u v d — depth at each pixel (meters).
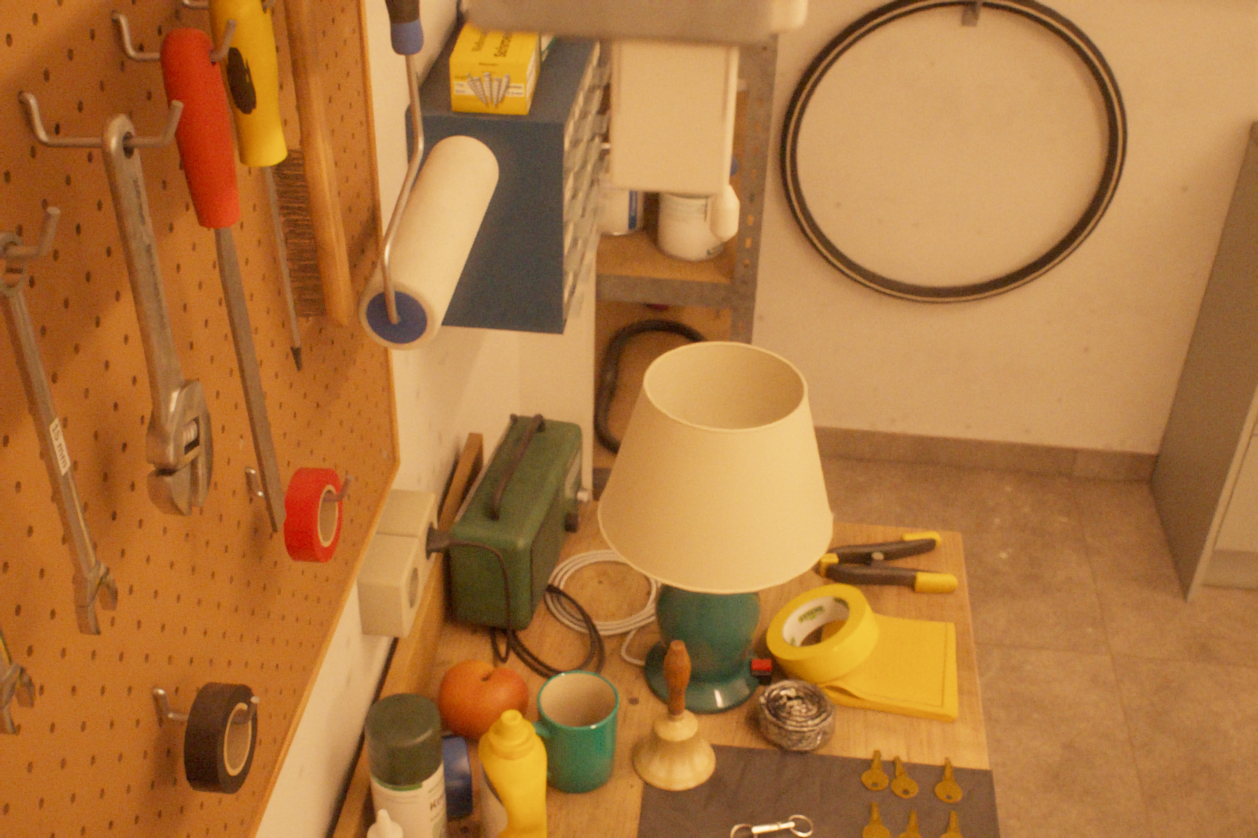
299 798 1.218
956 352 3.277
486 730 1.466
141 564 0.786
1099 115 2.927
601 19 0.202
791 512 1.371
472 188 1.122
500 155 1.397
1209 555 2.998
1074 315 3.193
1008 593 3.087
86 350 0.698
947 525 3.268
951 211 3.081
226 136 0.724
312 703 1.235
